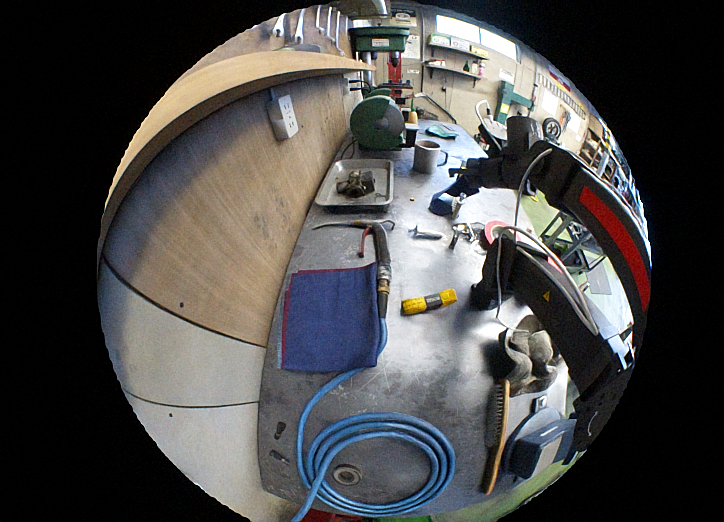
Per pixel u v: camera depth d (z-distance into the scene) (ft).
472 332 0.947
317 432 0.712
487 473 0.463
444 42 2.153
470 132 6.121
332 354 0.902
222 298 0.632
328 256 1.230
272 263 1.037
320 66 0.301
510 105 4.130
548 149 0.330
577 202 0.278
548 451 0.267
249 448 0.555
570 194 0.302
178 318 0.381
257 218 0.844
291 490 0.463
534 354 0.740
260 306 0.924
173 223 0.349
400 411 0.770
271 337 0.972
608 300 3.246
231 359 0.639
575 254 3.867
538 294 0.483
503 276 0.706
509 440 0.569
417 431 0.681
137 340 0.174
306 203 1.430
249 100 0.483
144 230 0.225
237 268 0.730
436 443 0.635
